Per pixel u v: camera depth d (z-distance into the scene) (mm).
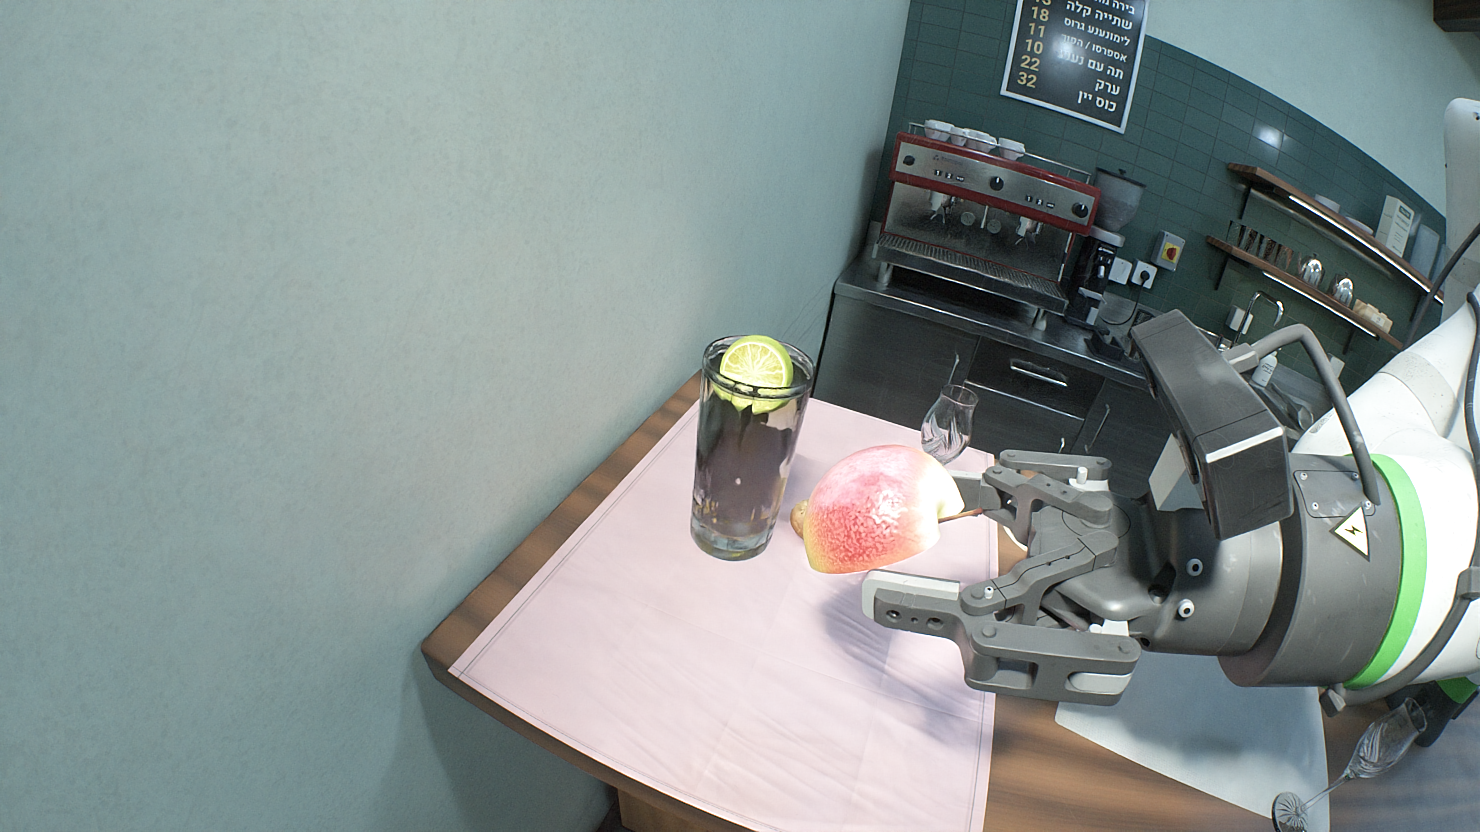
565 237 362
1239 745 259
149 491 133
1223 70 1234
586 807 799
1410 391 157
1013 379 1538
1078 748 281
